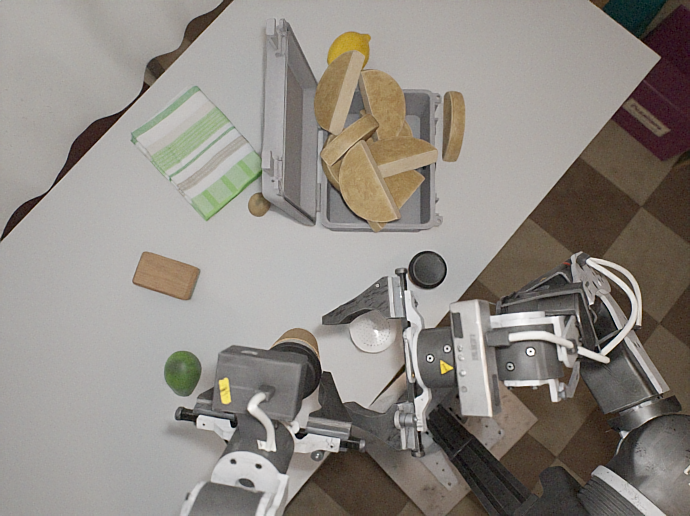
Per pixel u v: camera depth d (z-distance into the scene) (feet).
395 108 2.724
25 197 2.969
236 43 3.142
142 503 2.824
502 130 3.095
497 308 1.546
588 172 5.670
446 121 2.996
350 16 3.170
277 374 1.180
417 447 1.441
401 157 2.602
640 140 5.666
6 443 2.853
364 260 2.994
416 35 3.160
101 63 2.664
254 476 1.205
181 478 2.841
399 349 2.936
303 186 2.685
